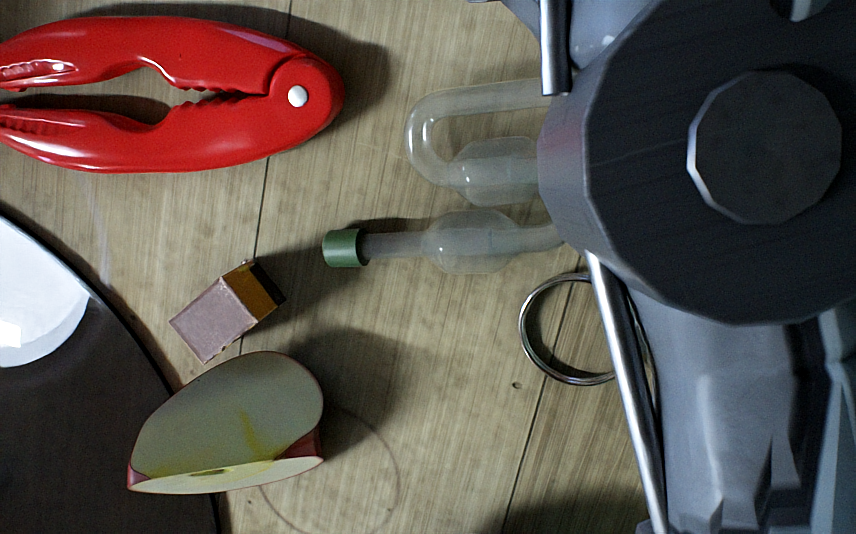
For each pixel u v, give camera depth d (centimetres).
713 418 5.0
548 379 27.3
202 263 29.4
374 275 27.8
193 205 28.8
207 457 26.1
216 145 26.5
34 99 29.2
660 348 5.3
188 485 27.2
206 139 26.6
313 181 27.4
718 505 5.0
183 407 26.5
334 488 30.6
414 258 27.3
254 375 27.9
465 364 27.9
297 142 25.8
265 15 26.3
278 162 27.5
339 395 29.4
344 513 30.8
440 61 25.3
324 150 27.0
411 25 25.2
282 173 27.6
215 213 28.7
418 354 28.2
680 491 5.3
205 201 28.6
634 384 5.4
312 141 27.0
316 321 28.8
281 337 29.4
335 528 31.1
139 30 26.1
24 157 30.0
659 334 5.2
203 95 27.6
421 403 28.7
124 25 26.2
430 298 27.5
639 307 5.4
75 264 30.7
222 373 27.5
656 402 5.6
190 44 25.8
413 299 27.7
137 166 27.5
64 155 27.9
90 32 26.4
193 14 26.9
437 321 27.7
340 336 28.8
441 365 28.1
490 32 24.7
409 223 27.0
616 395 26.8
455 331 27.6
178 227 29.2
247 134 26.0
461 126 25.7
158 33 26.0
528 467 28.3
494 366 27.6
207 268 29.4
